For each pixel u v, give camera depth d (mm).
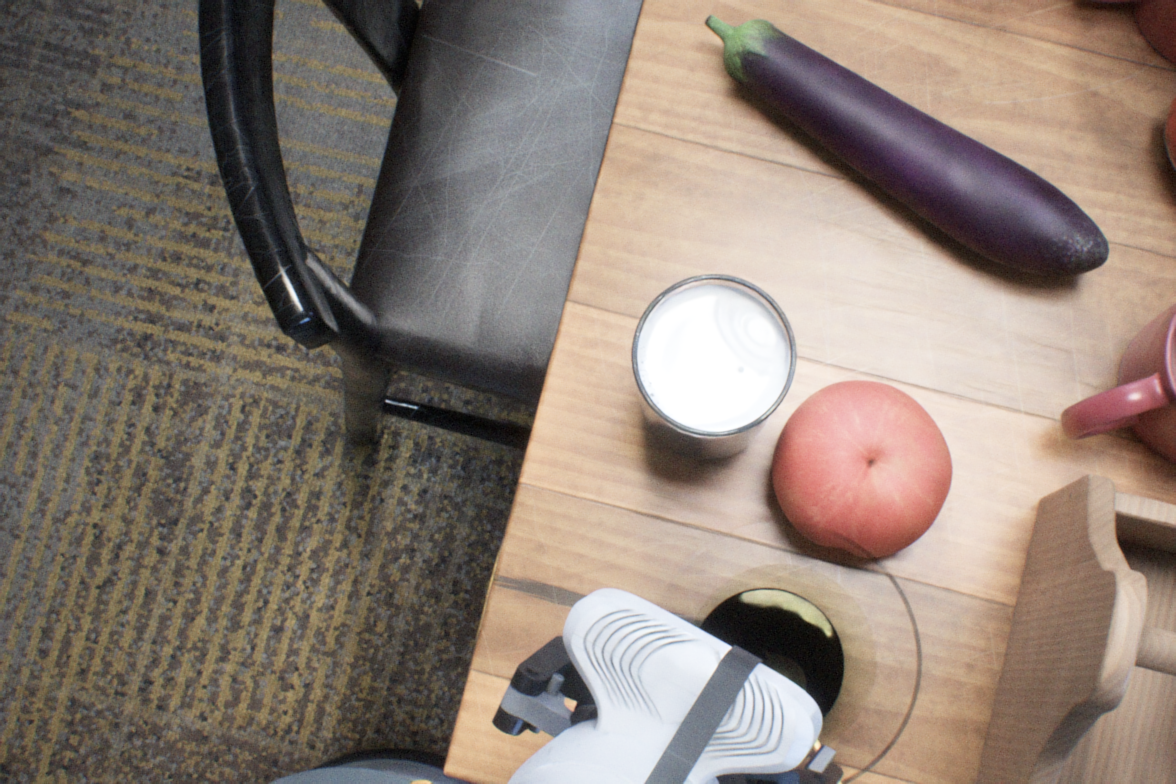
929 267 1058
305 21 1854
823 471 970
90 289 1823
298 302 1057
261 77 1123
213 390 1808
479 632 1038
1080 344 1050
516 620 1036
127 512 1794
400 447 1797
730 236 1062
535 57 1363
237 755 1762
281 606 1779
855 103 1029
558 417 1051
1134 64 1070
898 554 1037
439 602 1777
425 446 1797
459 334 1340
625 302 1058
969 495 1040
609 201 1066
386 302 1344
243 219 1064
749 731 691
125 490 1797
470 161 1354
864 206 1063
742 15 1079
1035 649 946
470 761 1027
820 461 971
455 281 1343
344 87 1844
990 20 1075
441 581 1780
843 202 1063
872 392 985
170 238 1828
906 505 969
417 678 1768
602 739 698
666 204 1065
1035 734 896
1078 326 1052
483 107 1359
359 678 1769
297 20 1854
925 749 1023
